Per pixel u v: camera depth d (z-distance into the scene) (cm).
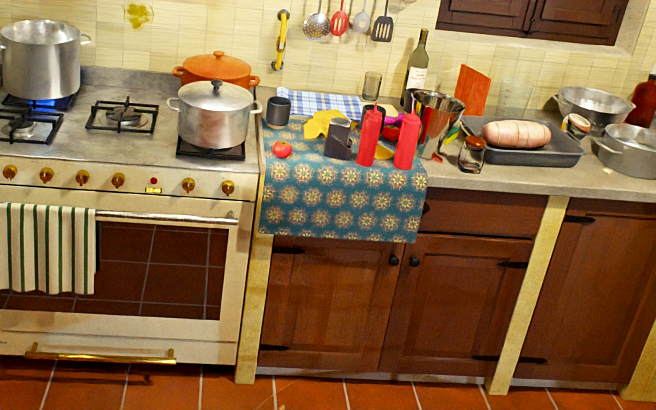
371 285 227.3
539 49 261.3
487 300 231.9
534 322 236.2
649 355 245.0
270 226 209.1
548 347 241.6
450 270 225.9
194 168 204.6
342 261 222.1
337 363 238.5
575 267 228.7
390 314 231.4
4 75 227.7
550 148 236.6
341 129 206.2
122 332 226.6
